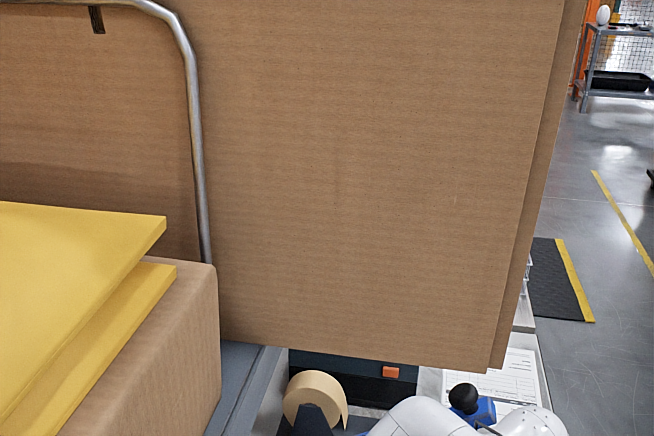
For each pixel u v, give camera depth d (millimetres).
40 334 235
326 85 340
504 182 353
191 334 337
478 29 308
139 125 378
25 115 390
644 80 6368
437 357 441
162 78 357
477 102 329
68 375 257
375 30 318
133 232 313
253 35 332
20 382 216
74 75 367
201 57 345
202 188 371
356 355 455
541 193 361
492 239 376
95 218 311
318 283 423
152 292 322
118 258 292
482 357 433
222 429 390
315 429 1116
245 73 345
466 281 398
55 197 424
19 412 233
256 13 325
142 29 342
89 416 252
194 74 340
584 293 3284
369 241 394
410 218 379
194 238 421
